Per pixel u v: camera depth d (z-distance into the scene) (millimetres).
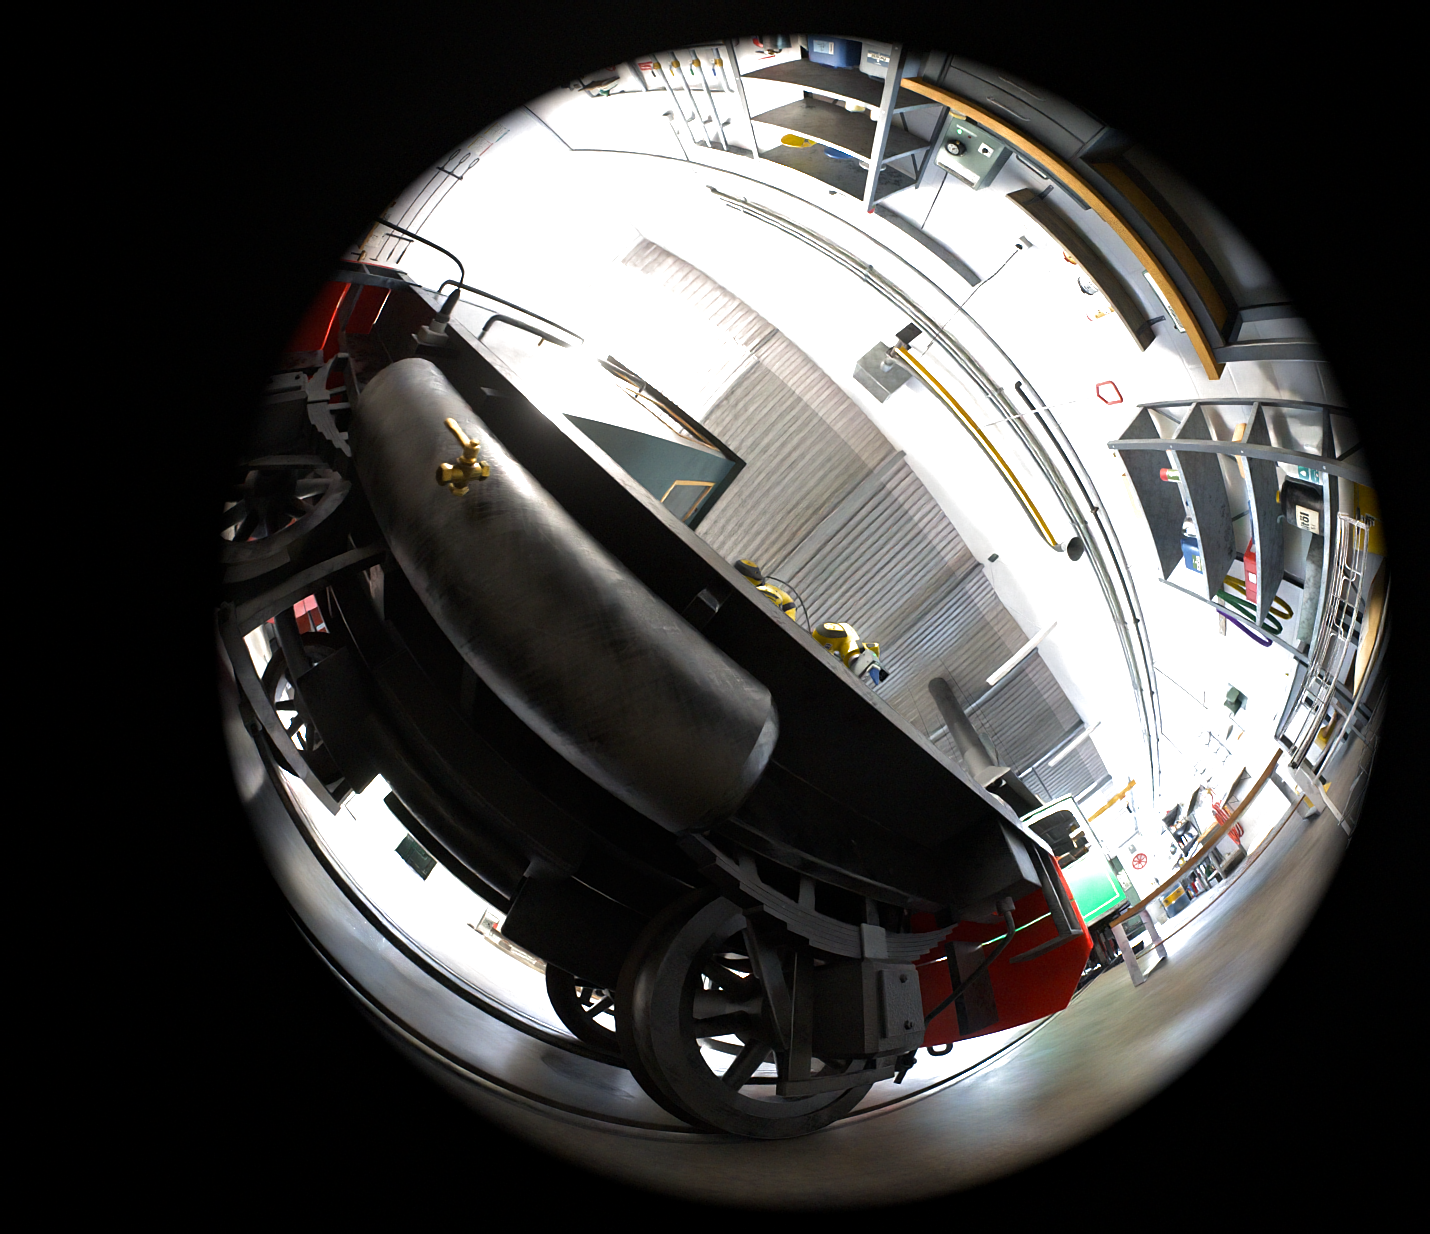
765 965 372
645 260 3037
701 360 4951
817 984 378
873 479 5872
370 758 334
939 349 2156
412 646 497
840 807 792
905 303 1781
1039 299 926
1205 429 563
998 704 9135
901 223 968
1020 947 698
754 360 4761
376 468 157
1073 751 8704
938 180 516
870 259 1537
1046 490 2636
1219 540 751
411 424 178
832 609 7736
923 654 9067
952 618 8581
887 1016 270
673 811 313
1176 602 1625
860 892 637
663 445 1082
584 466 500
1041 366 1405
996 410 2228
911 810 814
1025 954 526
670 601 601
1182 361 466
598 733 282
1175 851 3541
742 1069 227
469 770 526
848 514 6537
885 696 9757
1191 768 2237
